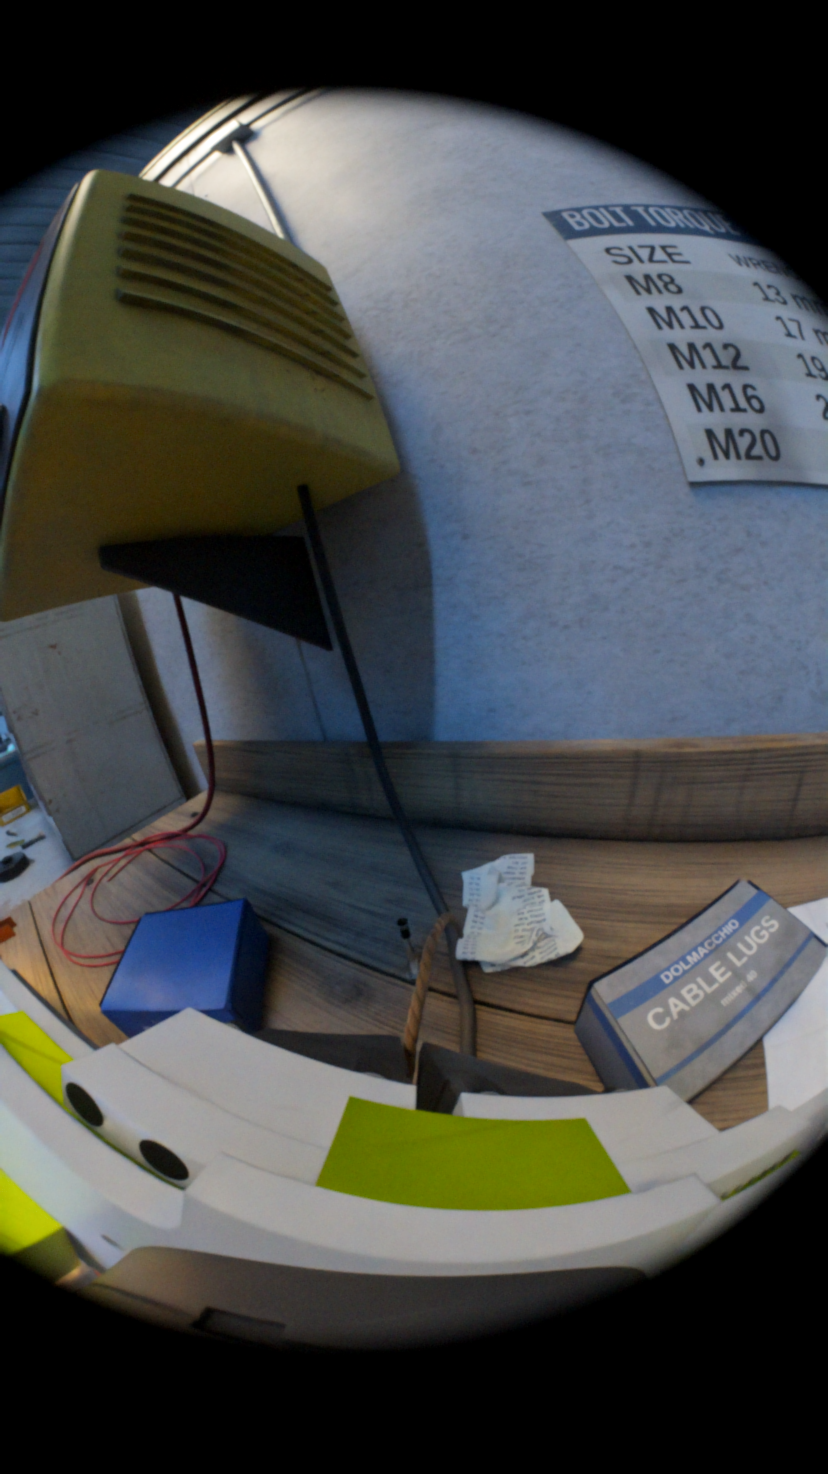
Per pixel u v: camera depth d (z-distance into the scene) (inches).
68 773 19.39
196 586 10.18
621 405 6.08
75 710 19.95
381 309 8.02
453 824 12.37
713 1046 2.02
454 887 9.68
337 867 12.02
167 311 3.04
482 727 12.93
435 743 12.18
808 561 4.18
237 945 7.38
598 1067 3.50
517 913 7.56
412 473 10.70
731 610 6.55
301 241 7.08
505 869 9.13
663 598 7.82
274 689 18.66
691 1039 2.34
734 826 6.47
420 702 14.07
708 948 3.46
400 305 7.64
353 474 8.53
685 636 7.76
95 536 6.97
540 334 6.14
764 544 5.11
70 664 19.63
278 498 9.02
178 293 3.06
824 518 3.18
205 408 4.13
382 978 7.33
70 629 19.51
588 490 7.92
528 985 6.00
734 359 2.74
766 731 6.66
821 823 4.34
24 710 17.13
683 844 7.57
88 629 20.55
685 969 3.42
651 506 7.00
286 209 5.86
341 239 6.51
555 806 9.89
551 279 4.66
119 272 2.06
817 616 4.48
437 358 8.25
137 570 8.61
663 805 7.80
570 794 9.48
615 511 7.72
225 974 6.48
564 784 9.51
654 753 7.63
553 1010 5.20
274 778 17.51
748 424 3.71
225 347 4.11
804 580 4.49
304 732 18.54
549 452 8.05
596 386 6.20
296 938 9.19
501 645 11.43
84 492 4.90
